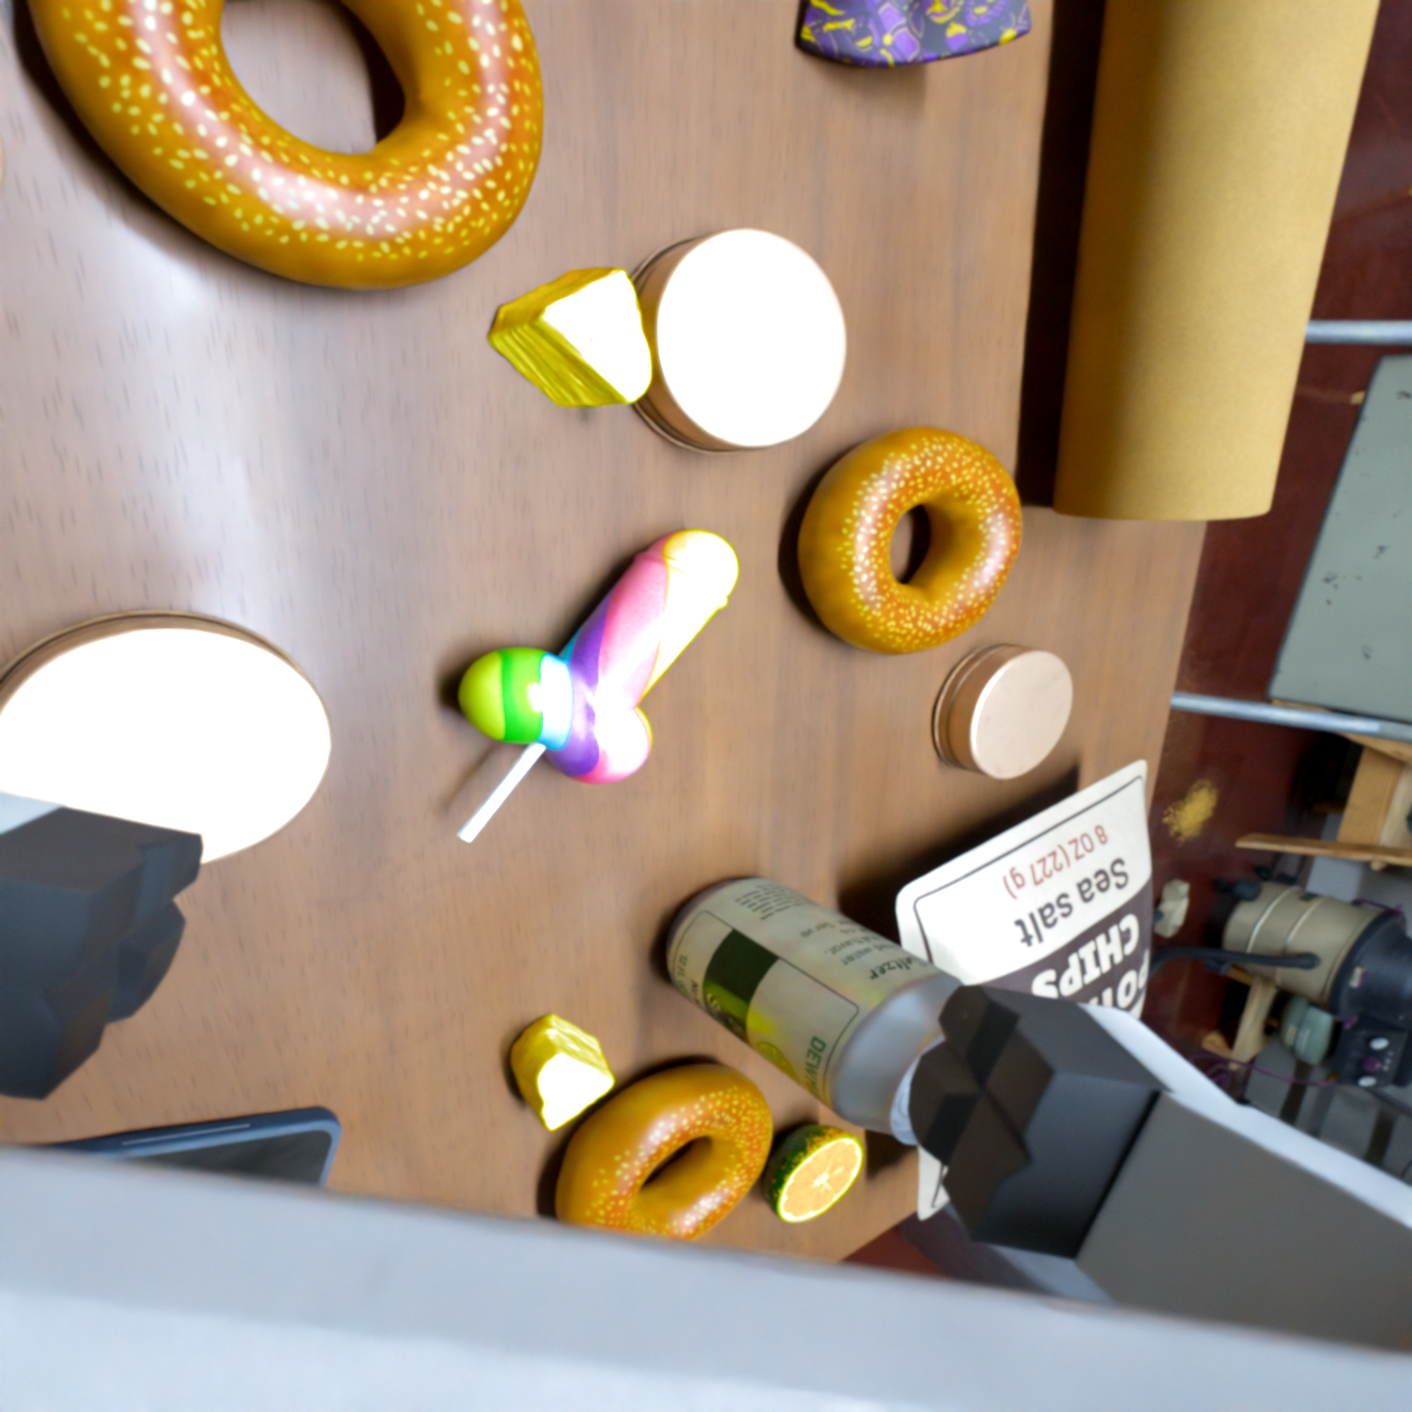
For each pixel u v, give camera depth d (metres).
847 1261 2.058
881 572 0.325
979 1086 0.075
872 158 0.307
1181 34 0.303
